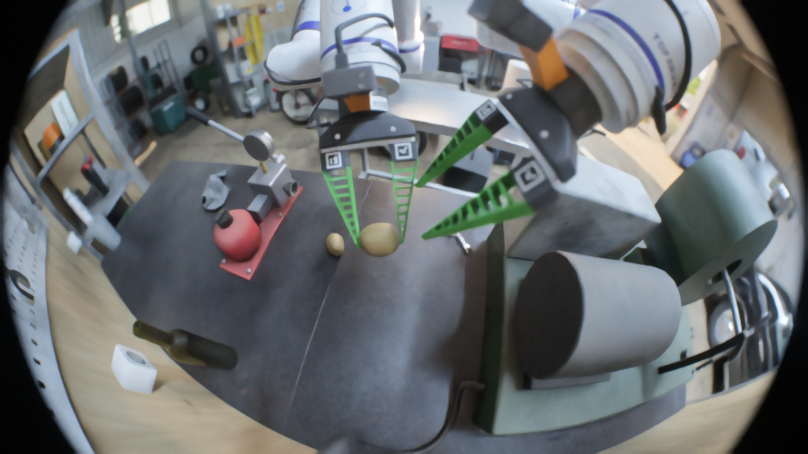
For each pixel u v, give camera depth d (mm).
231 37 1812
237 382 317
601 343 154
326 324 422
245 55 2327
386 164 2124
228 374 323
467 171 1707
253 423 262
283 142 2384
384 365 379
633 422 214
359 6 183
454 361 385
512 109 165
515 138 849
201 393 255
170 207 599
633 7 50
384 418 313
